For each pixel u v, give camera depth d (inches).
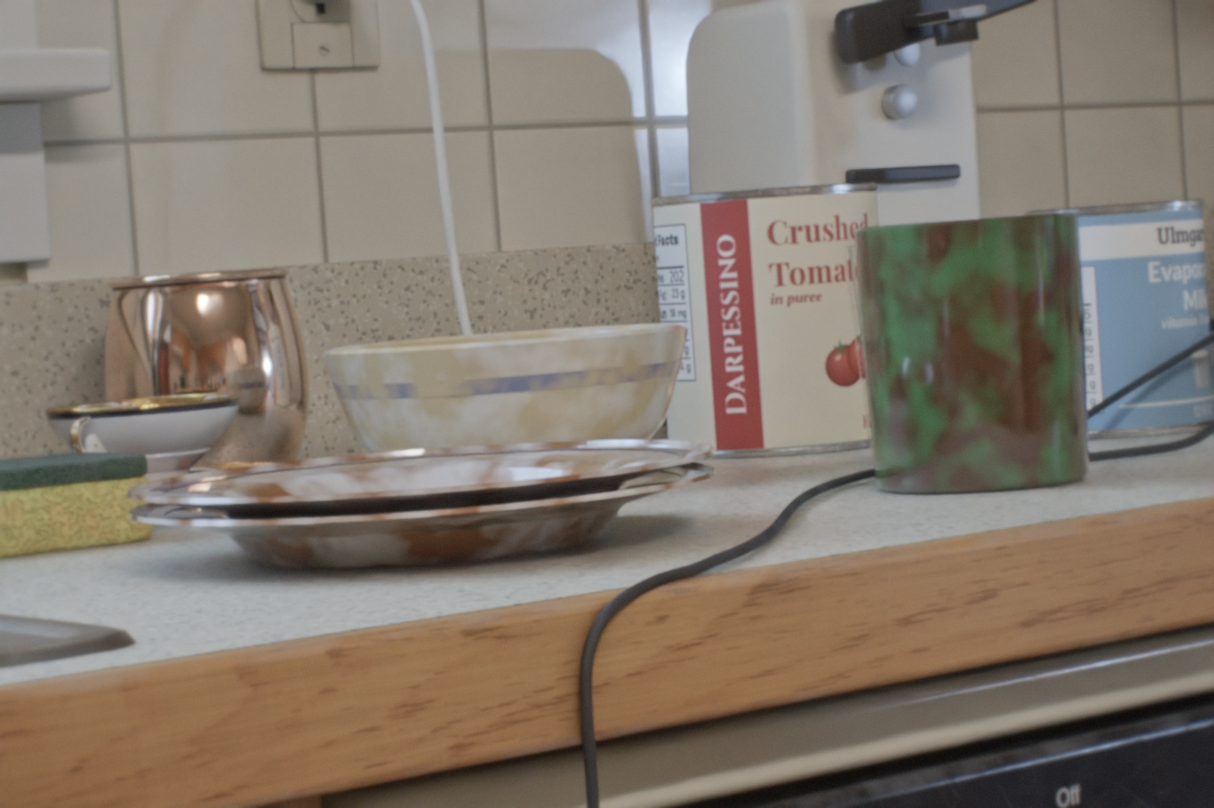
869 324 42.54
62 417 47.06
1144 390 50.40
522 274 61.41
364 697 30.34
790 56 57.44
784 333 51.71
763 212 51.61
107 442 46.89
